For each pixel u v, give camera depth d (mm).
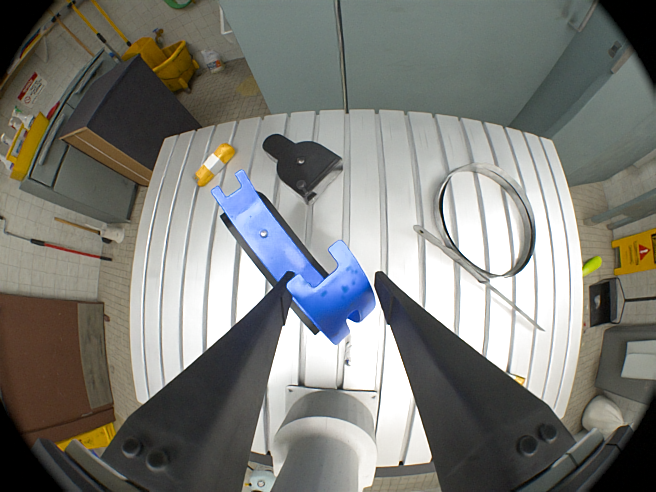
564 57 273
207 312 317
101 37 584
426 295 276
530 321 235
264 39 283
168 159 385
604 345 628
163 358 296
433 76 383
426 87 418
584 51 177
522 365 229
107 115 512
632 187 539
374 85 410
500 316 254
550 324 234
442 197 274
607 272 761
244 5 208
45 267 706
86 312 966
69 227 931
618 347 483
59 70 457
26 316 440
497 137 311
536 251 263
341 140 339
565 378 200
